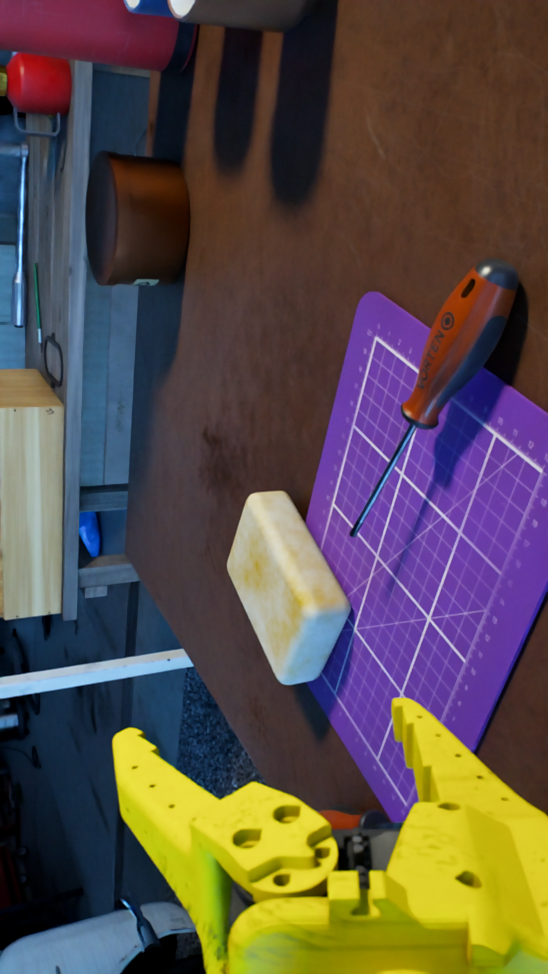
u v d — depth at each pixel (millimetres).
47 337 1536
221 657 653
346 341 450
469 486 363
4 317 2828
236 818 163
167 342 711
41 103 1257
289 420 518
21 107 1257
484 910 138
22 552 1537
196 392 658
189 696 2895
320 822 159
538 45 310
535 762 342
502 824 166
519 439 332
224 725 2609
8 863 6690
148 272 658
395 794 435
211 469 642
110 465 3212
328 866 152
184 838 177
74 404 1449
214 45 577
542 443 321
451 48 354
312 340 484
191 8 418
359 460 442
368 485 436
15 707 6201
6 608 1568
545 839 162
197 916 176
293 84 481
